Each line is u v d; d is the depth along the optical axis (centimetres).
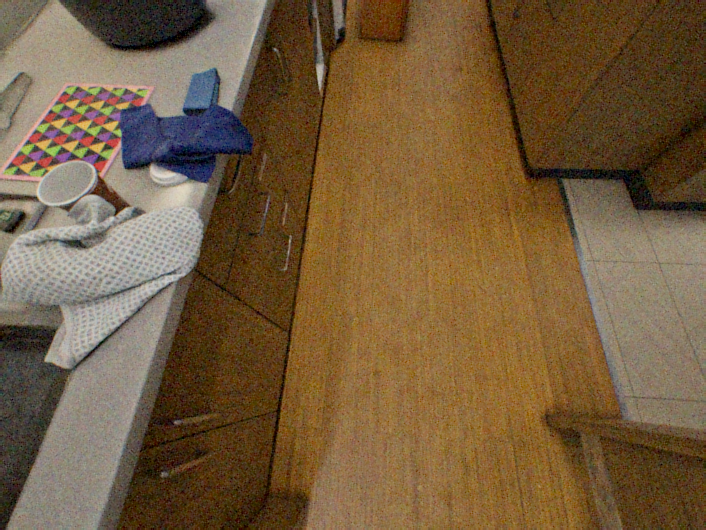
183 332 51.8
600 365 121.1
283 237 107.5
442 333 128.8
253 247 81.3
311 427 115.9
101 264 39.0
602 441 88.8
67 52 68.2
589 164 146.6
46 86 63.3
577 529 100.3
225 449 69.2
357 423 115.8
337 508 105.1
